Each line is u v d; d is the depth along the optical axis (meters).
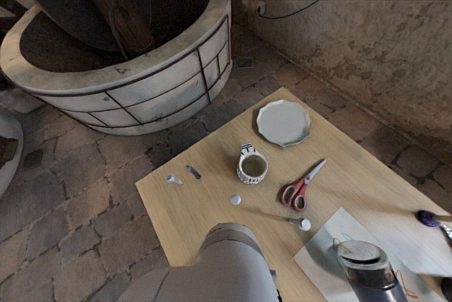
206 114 1.472
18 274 1.062
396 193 0.402
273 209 0.416
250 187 0.447
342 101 1.373
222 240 0.134
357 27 1.059
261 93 1.513
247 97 1.505
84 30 1.407
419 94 0.996
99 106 1.059
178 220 0.430
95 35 1.484
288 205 0.408
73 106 1.074
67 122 1.621
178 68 1.022
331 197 0.414
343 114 1.318
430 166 1.076
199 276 0.093
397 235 0.365
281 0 1.377
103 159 1.384
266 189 0.440
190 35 1.004
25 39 1.286
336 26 1.153
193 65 1.087
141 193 0.474
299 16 1.329
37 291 1.009
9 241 1.164
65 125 1.606
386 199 0.398
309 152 0.472
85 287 0.991
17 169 1.437
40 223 1.198
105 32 1.523
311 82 1.501
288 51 1.617
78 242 1.111
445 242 0.351
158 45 1.805
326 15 1.165
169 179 0.387
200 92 1.332
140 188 0.481
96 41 1.515
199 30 1.019
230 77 1.647
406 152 1.133
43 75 0.996
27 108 1.695
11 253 1.126
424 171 1.067
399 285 0.250
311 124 0.491
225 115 1.442
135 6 1.335
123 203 1.195
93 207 1.206
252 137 0.514
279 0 1.392
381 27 0.966
